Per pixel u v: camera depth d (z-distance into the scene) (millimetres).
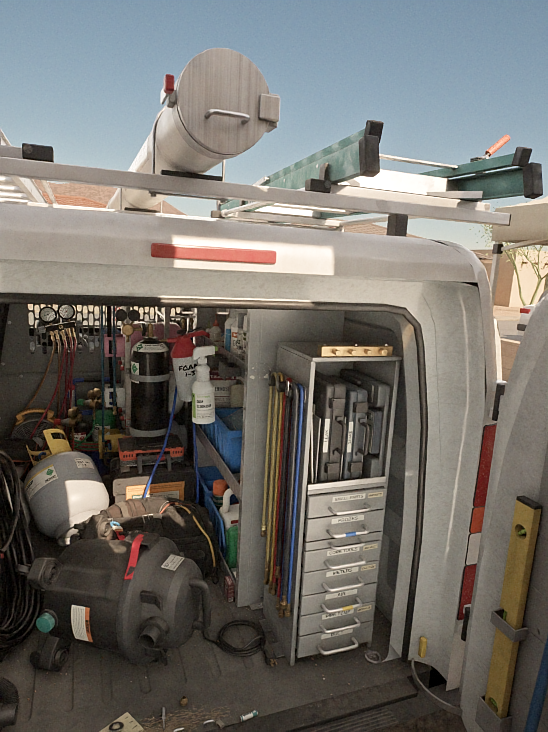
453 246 1289
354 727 1422
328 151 1479
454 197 1599
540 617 1153
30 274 1005
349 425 1528
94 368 2913
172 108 980
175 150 1130
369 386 1568
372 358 1479
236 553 2047
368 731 1412
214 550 1996
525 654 1194
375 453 1572
